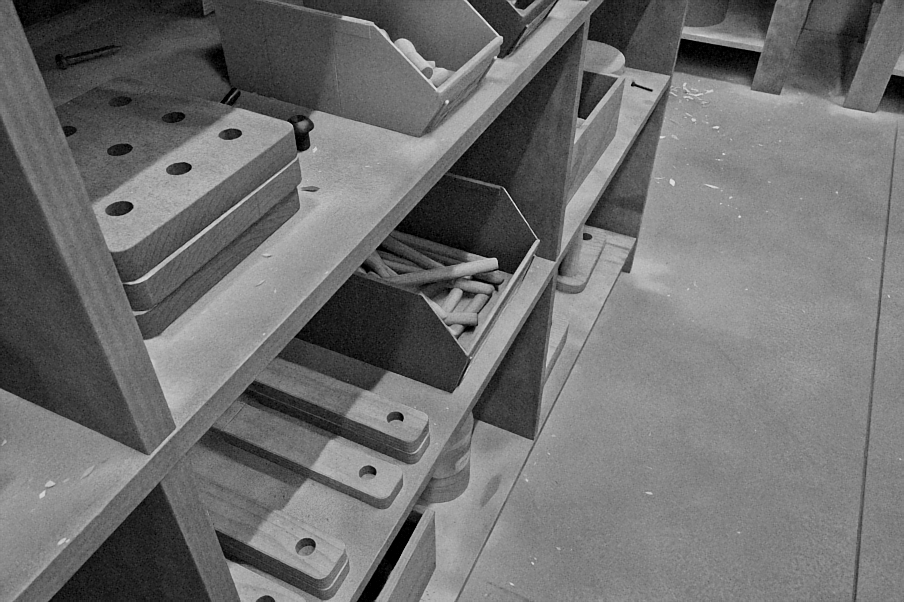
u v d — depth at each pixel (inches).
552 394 50.50
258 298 16.16
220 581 16.60
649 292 64.43
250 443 28.44
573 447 52.06
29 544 11.82
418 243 36.88
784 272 66.59
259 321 15.63
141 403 12.46
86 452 13.13
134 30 26.87
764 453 51.85
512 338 34.27
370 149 20.89
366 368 32.34
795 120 87.42
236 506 25.49
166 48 25.77
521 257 36.03
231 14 21.83
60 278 10.52
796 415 54.39
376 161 20.42
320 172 19.98
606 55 51.28
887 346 59.77
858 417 54.32
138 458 13.03
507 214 34.80
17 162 9.20
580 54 30.74
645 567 45.44
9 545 11.80
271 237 17.81
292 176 17.74
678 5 51.01
